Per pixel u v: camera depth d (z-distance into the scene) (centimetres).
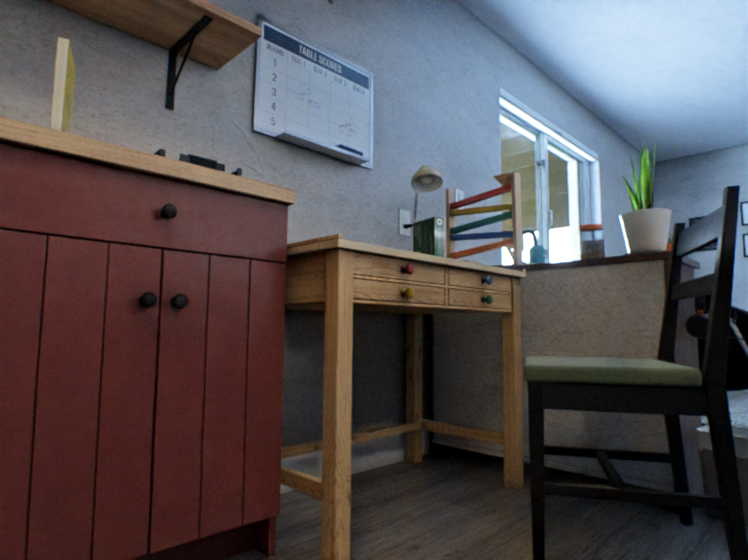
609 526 135.6
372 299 124.1
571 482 175.4
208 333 106.8
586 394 111.2
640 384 107.8
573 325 172.3
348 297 117.4
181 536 99.6
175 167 101.9
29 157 85.1
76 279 89.2
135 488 94.0
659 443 150.3
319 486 116.6
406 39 226.0
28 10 119.7
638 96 362.4
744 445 135.7
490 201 269.3
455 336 207.6
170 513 98.4
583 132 373.2
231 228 112.4
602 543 124.6
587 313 169.1
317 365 177.1
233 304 111.6
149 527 96.0
